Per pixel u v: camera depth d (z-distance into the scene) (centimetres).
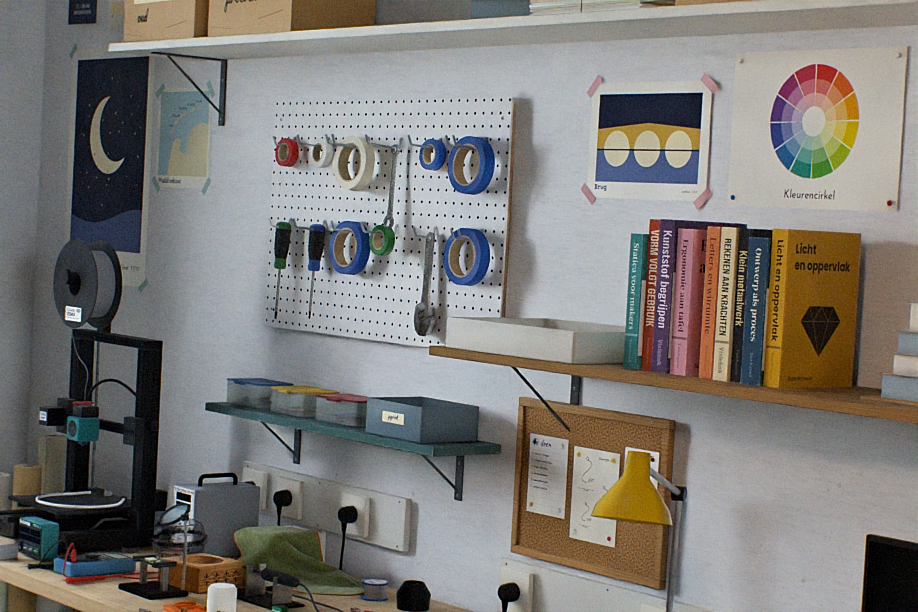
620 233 355.7
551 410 360.3
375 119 408.4
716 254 309.9
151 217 481.4
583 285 363.0
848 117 315.6
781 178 326.3
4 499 481.4
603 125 359.0
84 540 421.1
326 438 424.6
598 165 359.9
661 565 344.8
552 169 369.8
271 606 373.5
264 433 442.9
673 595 335.7
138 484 429.7
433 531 396.2
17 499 437.0
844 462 315.8
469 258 384.7
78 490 453.2
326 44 399.5
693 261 314.3
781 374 300.5
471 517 387.1
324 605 379.0
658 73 348.7
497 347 342.3
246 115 449.6
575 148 365.0
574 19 330.3
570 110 366.2
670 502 345.1
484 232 381.3
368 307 409.7
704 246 315.7
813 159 321.1
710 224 321.7
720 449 336.5
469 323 348.1
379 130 407.3
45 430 522.1
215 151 459.5
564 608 363.9
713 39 338.6
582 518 360.5
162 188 477.6
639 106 352.0
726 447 335.4
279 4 399.0
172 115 473.9
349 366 418.4
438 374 395.4
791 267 300.1
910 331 285.9
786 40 326.0
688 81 342.7
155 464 431.0
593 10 328.0
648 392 349.9
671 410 345.5
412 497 401.5
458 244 384.1
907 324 306.5
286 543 402.5
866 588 293.2
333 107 419.8
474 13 359.6
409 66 403.5
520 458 373.5
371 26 373.8
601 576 358.7
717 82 337.8
